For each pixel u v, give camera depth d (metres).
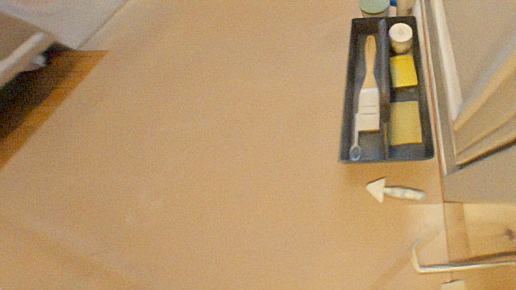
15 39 0.590
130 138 0.593
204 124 0.613
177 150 0.574
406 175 0.535
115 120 0.623
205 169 0.548
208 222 0.487
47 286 0.432
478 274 0.435
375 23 0.754
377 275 0.435
